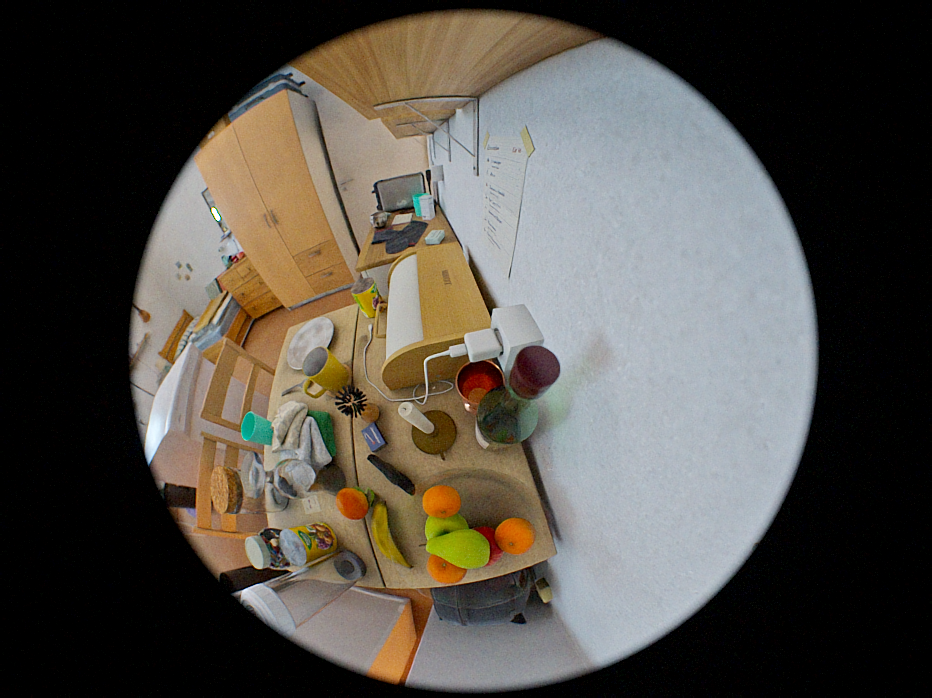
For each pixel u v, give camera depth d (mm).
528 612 326
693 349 62
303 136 504
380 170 1183
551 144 101
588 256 127
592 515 163
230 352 424
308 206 942
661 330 82
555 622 238
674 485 67
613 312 119
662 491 76
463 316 342
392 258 537
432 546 174
